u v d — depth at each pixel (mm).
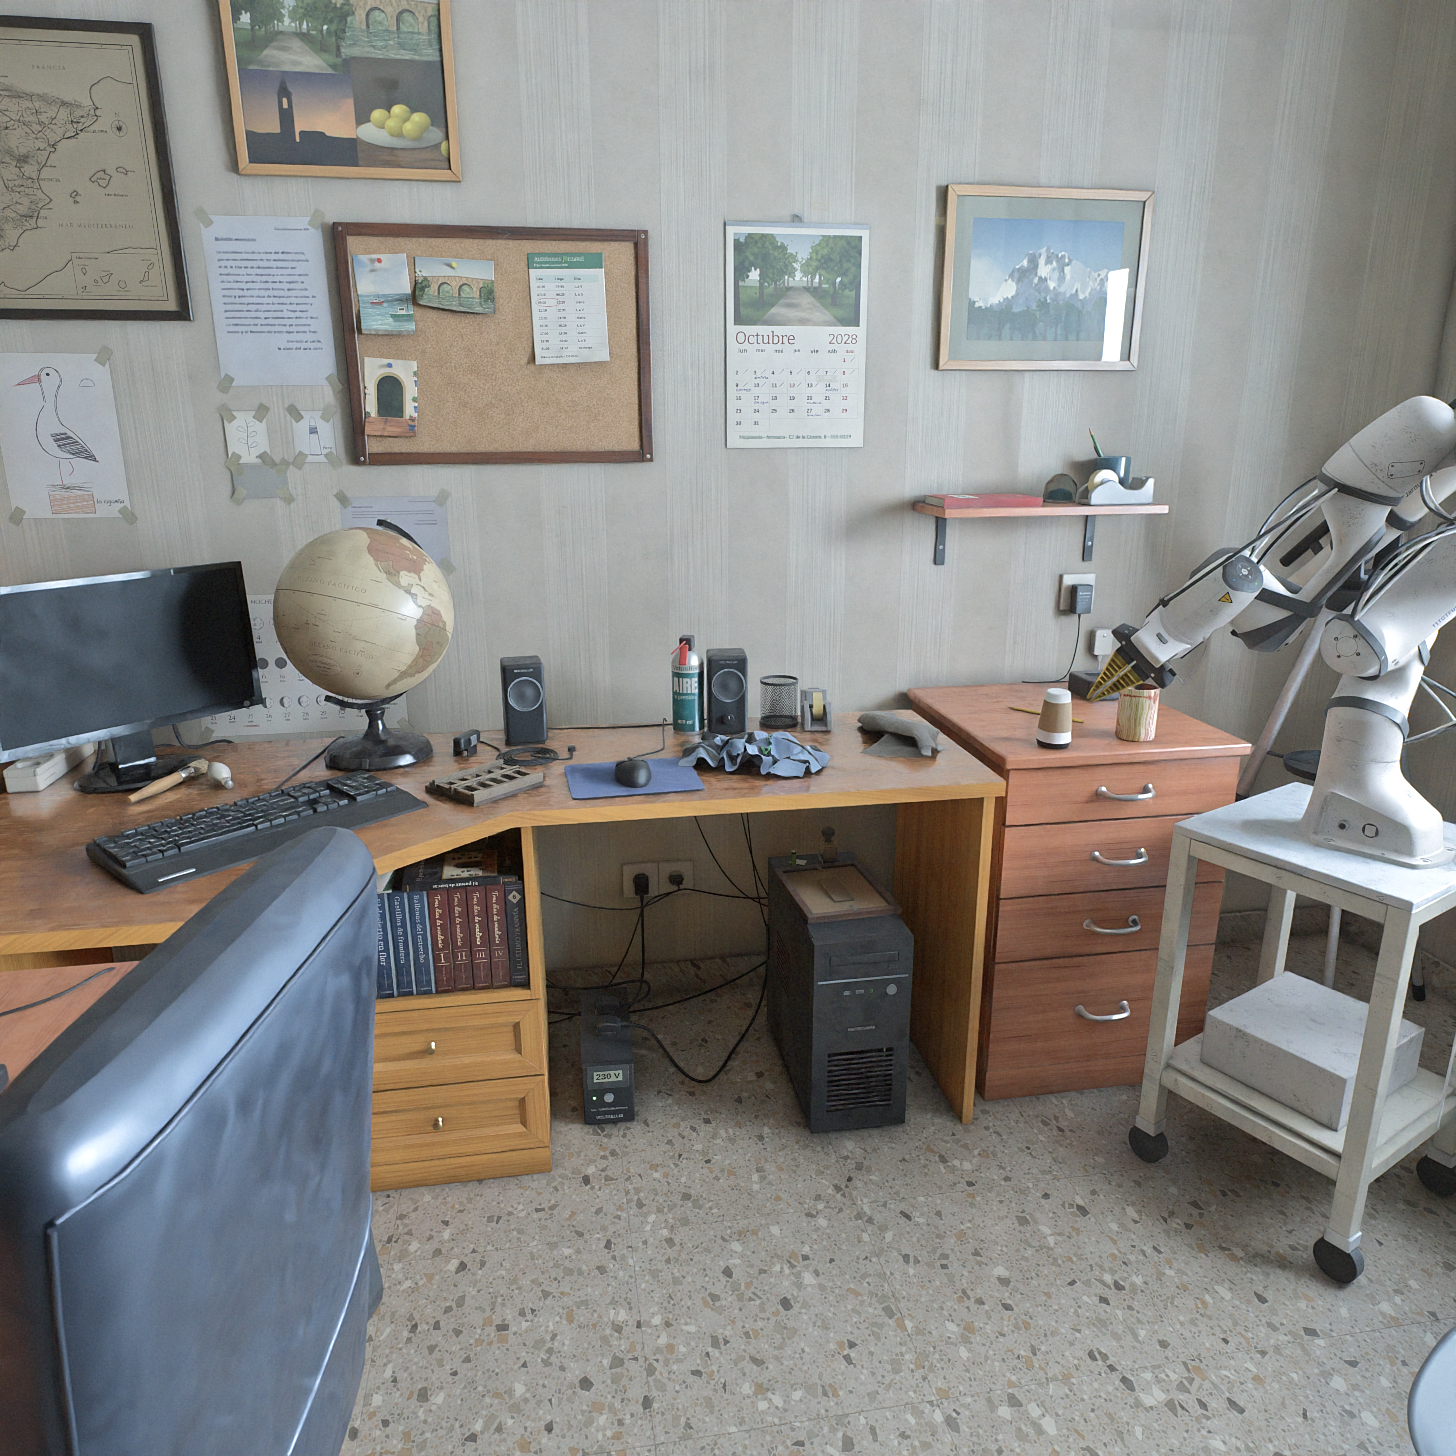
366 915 809
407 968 1831
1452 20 2282
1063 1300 1680
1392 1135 1728
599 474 2242
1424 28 2277
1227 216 2316
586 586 2302
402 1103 1882
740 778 1906
